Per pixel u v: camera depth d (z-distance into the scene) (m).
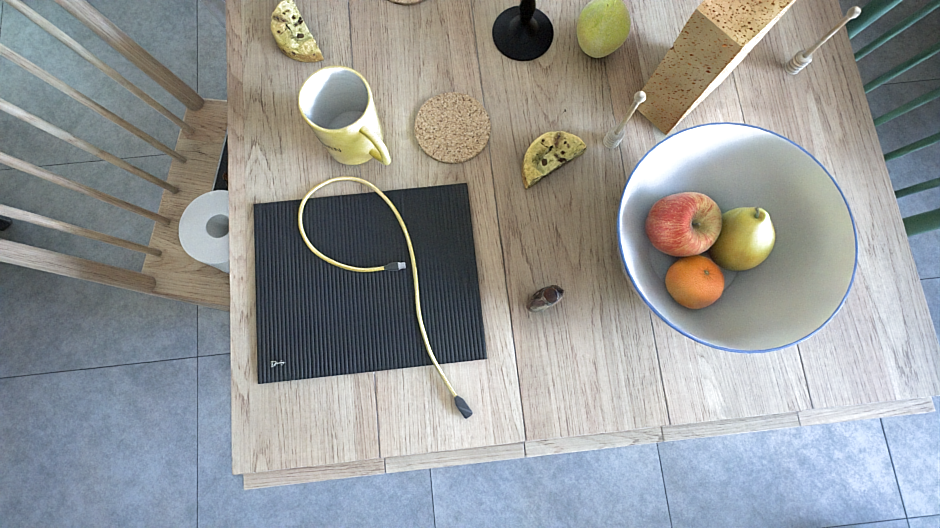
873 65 1.486
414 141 0.625
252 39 0.653
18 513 1.231
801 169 0.529
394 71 0.644
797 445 1.270
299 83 0.640
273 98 0.636
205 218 0.812
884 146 1.434
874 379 0.569
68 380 1.294
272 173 0.616
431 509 1.236
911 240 1.379
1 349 1.309
